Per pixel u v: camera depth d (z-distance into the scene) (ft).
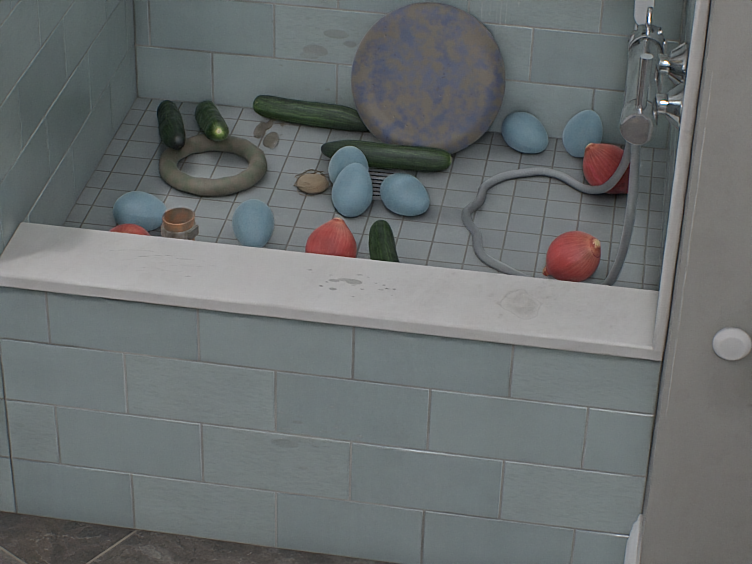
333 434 8.122
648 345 7.571
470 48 9.353
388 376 7.906
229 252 8.089
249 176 9.196
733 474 7.469
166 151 9.362
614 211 9.136
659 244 8.893
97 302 7.957
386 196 8.984
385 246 8.601
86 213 9.028
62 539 8.549
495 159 9.538
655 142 9.646
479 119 9.394
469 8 9.427
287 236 8.888
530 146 9.498
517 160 9.534
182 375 8.090
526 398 7.848
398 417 8.014
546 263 8.574
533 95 9.621
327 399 8.026
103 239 8.158
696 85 6.868
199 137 9.489
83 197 9.151
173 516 8.533
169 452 8.333
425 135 9.441
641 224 9.041
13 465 8.532
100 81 9.291
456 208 9.130
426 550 8.386
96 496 8.547
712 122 6.660
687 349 7.190
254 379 8.035
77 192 9.112
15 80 7.998
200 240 8.844
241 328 7.902
